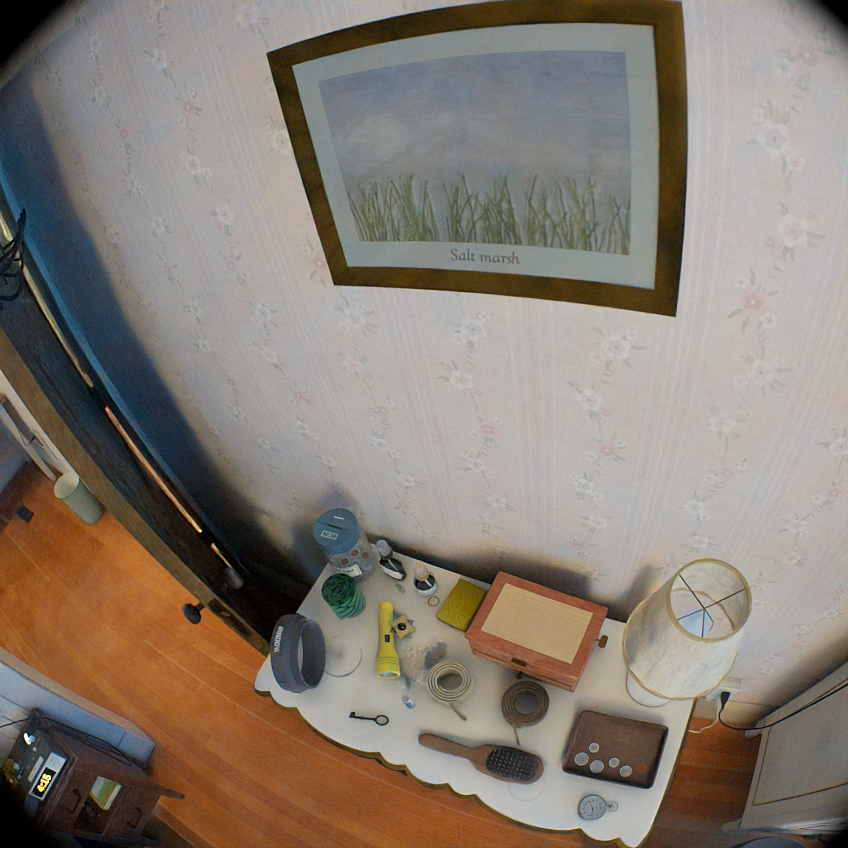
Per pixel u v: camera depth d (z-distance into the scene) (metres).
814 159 0.307
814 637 0.798
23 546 2.337
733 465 0.600
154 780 1.361
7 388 2.138
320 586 1.071
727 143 0.342
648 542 0.790
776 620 0.807
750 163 0.344
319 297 0.689
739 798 1.066
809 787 0.671
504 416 0.716
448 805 1.276
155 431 1.336
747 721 1.225
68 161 0.659
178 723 1.548
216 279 0.745
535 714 0.772
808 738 0.795
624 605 0.973
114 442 1.049
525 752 0.743
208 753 1.457
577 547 0.881
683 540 0.750
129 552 2.207
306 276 0.668
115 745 1.290
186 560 0.869
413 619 0.984
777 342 0.455
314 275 0.661
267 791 1.348
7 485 2.812
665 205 0.399
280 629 0.841
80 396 0.912
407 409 0.790
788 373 0.472
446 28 0.349
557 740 0.758
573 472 0.742
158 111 0.530
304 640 0.952
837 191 0.314
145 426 1.349
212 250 0.699
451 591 0.995
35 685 1.010
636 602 0.946
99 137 0.595
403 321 0.662
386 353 0.718
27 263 0.958
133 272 0.823
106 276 0.872
